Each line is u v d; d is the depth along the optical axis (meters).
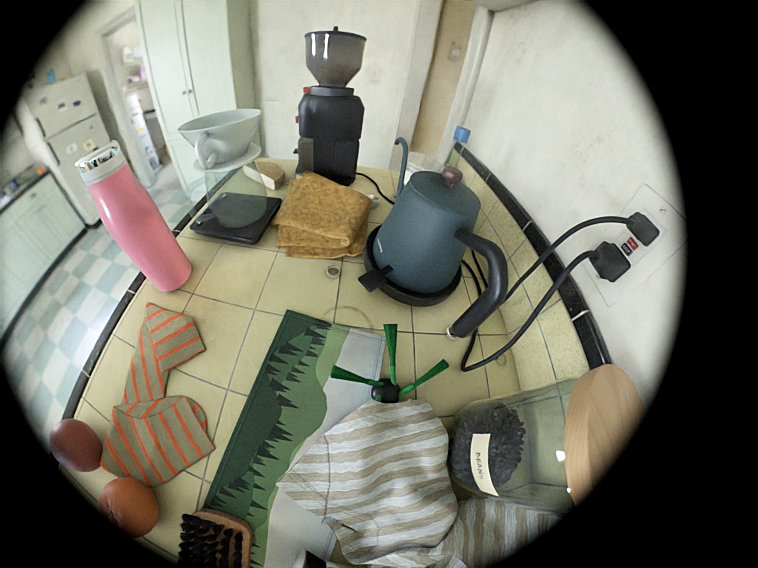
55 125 0.745
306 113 0.356
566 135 0.156
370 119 1.477
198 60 0.923
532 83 0.194
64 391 0.518
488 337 0.240
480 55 0.307
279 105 1.459
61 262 1.175
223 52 0.897
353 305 0.273
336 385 0.198
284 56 1.158
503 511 0.063
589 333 0.111
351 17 0.915
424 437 0.142
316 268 0.312
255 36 1.034
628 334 0.072
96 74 0.992
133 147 1.744
